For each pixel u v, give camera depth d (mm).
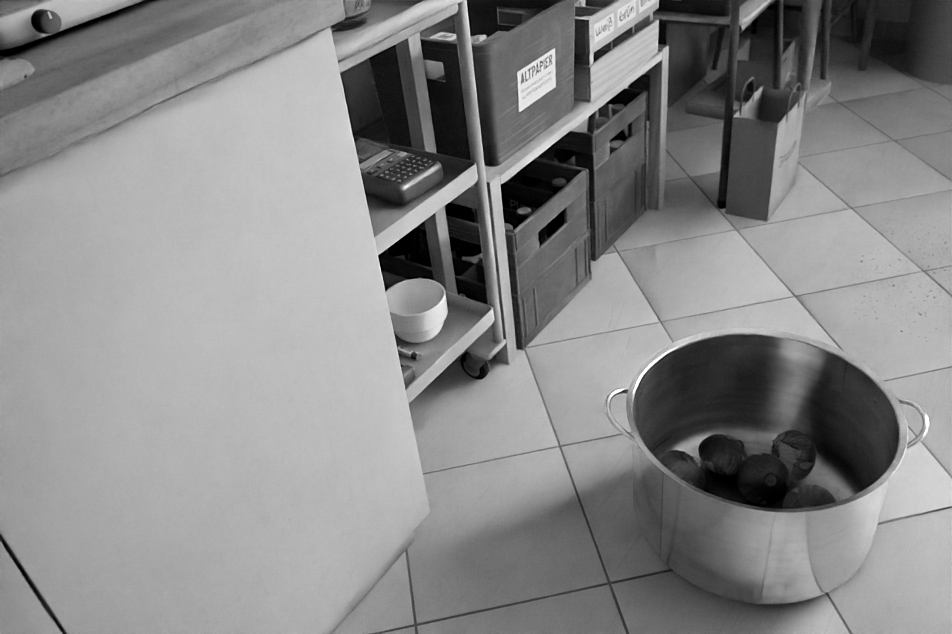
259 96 810
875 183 2160
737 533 1119
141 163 725
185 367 824
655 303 1840
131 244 738
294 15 787
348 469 1088
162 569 869
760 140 1974
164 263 771
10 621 736
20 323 673
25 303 672
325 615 1133
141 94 680
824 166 2263
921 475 1372
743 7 2023
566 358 1718
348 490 1100
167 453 834
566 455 1496
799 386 1383
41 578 751
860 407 1292
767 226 2048
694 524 1157
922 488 1350
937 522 1293
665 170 2345
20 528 721
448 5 1117
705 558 1180
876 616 1176
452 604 1270
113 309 740
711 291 1854
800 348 1343
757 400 1440
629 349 1720
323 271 949
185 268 792
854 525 1120
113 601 826
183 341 813
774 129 1930
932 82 2629
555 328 1805
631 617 1220
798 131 2084
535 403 1616
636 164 2034
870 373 1254
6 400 680
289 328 928
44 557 748
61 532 756
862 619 1175
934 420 1468
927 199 2070
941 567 1228
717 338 1371
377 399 1099
